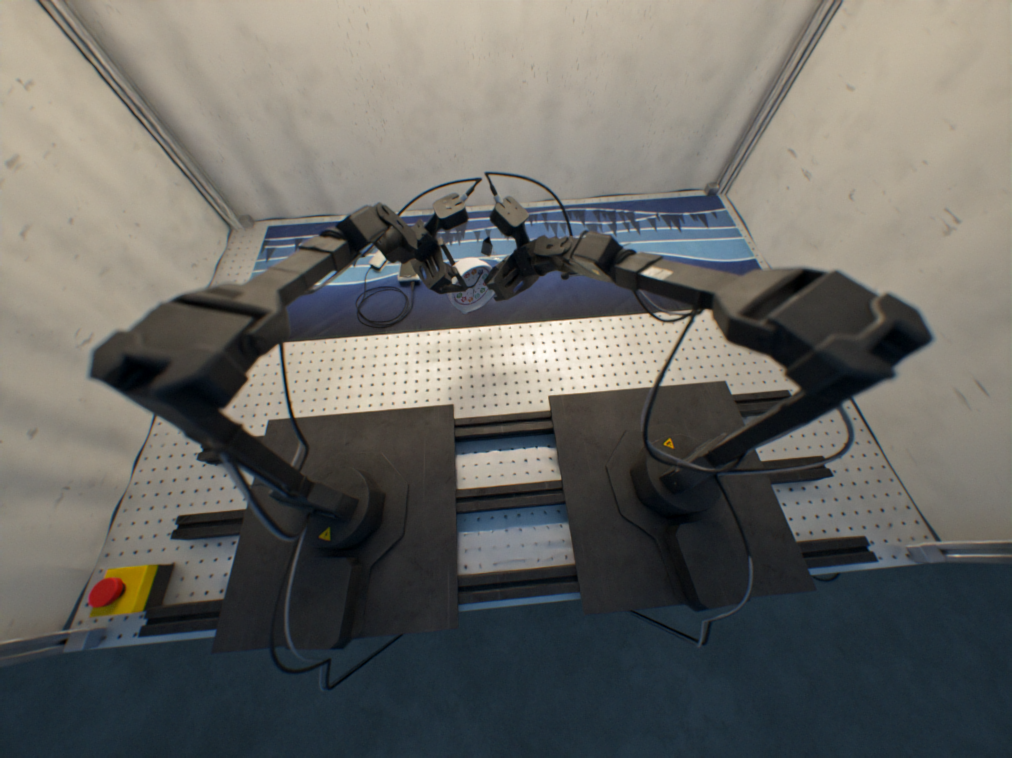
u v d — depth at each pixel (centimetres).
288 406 41.4
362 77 77.8
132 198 75.1
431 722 115.6
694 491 55.1
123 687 121.0
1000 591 130.4
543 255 52.8
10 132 56.6
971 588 131.0
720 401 71.0
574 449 66.8
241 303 31.3
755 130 92.0
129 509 67.2
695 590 51.3
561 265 55.3
